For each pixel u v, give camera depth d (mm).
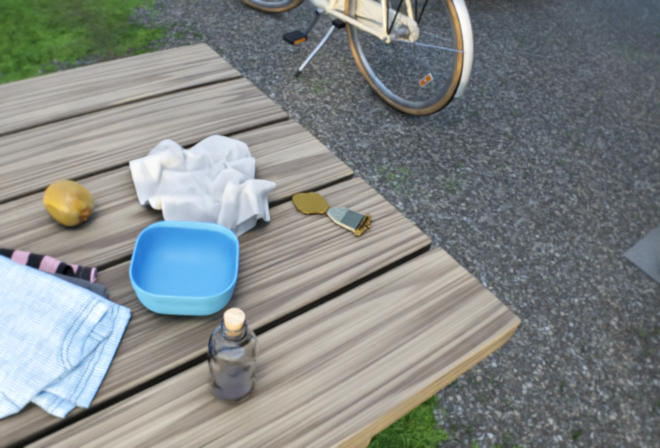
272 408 462
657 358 1558
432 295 587
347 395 483
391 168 2045
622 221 2044
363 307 560
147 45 2484
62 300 475
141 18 2696
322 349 515
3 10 2585
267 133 762
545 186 2127
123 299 521
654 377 1503
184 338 500
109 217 597
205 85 844
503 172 2149
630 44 3665
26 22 2514
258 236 612
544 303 1657
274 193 670
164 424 435
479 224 1887
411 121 2320
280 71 2469
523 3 3878
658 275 1836
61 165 648
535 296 1673
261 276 571
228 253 560
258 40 2679
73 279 505
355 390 488
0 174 620
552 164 2258
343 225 643
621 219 2053
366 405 478
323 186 705
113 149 686
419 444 1258
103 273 539
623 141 2534
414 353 528
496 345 578
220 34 2671
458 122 2380
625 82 3103
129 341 488
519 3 3858
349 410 472
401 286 589
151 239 543
